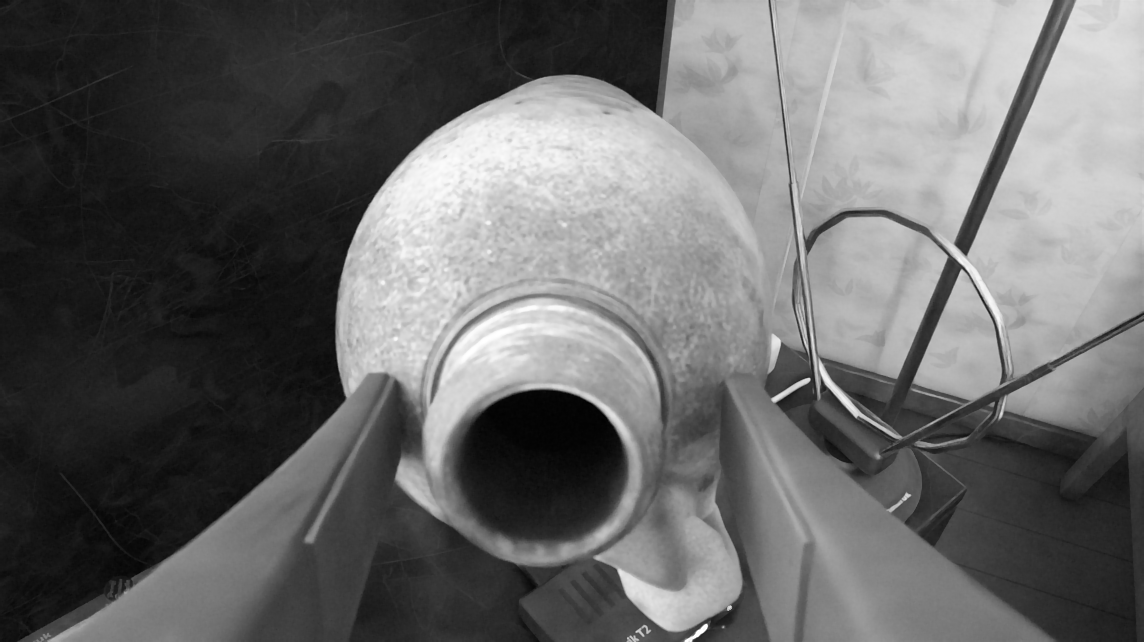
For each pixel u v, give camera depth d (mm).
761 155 1497
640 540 146
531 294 138
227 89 423
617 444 136
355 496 117
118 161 410
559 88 217
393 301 148
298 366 557
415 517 701
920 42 1283
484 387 118
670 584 148
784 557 107
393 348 147
